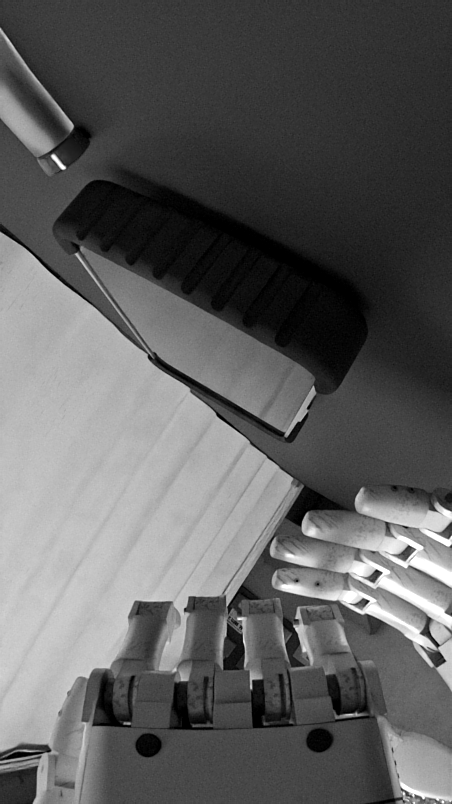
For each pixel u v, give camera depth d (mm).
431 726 1269
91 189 148
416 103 68
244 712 89
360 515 149
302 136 94
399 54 59
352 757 78
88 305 480
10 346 439
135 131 124
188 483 797
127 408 584
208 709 93
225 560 1018
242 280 144
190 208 159
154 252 143
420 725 1288
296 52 69
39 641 641
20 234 348
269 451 825
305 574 171
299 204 122
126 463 636
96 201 146
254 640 121
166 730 84
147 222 145
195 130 111
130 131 125
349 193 105
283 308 142
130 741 80
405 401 219
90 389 549
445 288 119
